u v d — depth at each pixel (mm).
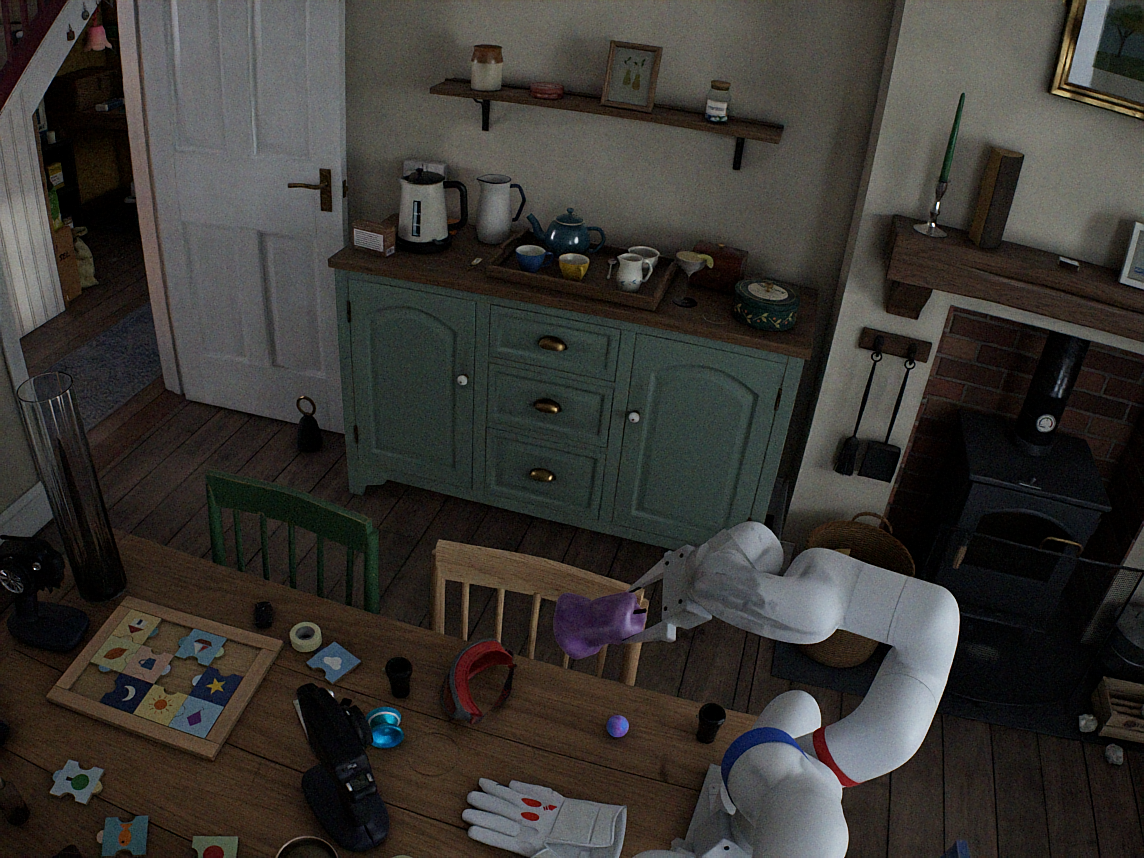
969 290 2042
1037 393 2396
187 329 3245
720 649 2575
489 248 2685
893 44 2024
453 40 2551
